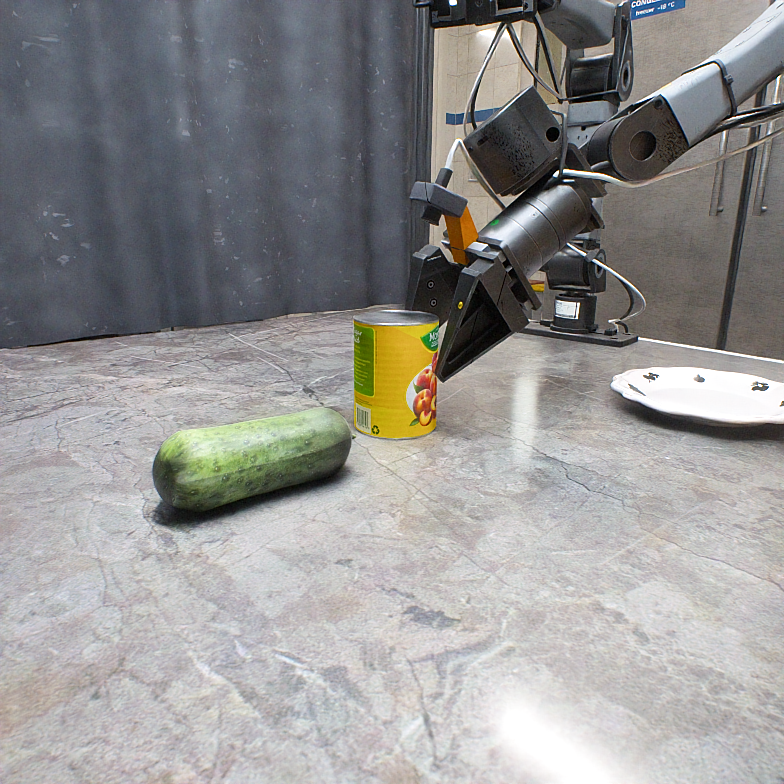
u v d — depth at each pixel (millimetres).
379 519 397
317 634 288
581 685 259
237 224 1063
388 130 1223
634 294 2206
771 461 496
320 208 1165
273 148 1090
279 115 1089
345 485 446
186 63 955
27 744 228
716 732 236
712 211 1900
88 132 899
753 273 1897
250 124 1034
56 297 917
